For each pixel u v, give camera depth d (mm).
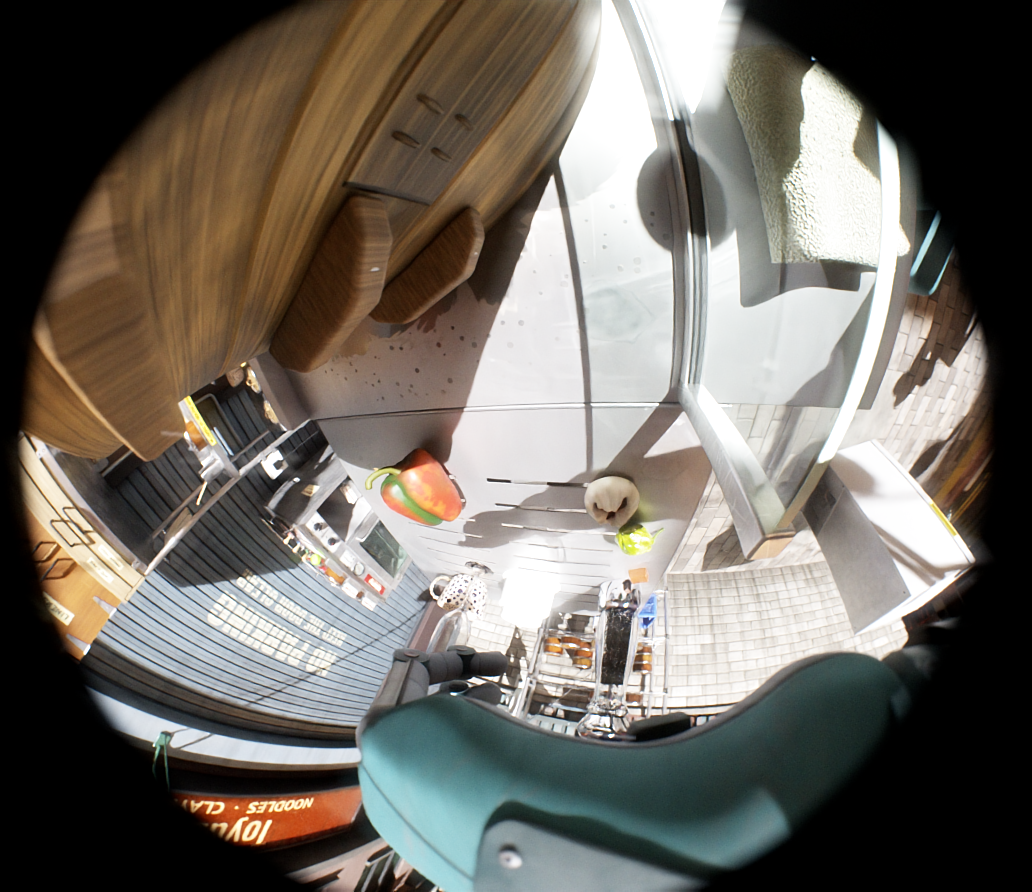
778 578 1245
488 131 54
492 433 246
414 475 234
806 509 903
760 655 892
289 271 55
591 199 112
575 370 186
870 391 88
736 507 79
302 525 891
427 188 65
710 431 110
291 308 73
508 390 214
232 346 63
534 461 252
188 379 52
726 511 1190
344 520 1252
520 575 402
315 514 962
